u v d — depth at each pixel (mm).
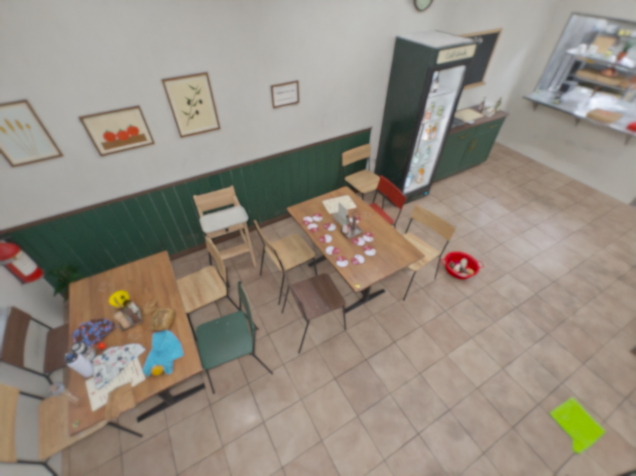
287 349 2814
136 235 3156
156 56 2324
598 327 2964
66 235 2803
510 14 3875
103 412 1769
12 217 2506
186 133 2782
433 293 3251
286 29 2666
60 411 2039
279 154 3408
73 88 2198
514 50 4339
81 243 2919
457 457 2228
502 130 5477
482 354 2776
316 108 3306
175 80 2481
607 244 3761
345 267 2539
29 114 2162
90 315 2223
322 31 2831
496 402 2490
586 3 3962
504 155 5289
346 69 3197
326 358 2753
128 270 2522
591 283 3341
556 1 4149
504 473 2161
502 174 4871
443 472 2166
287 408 2462
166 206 3123
